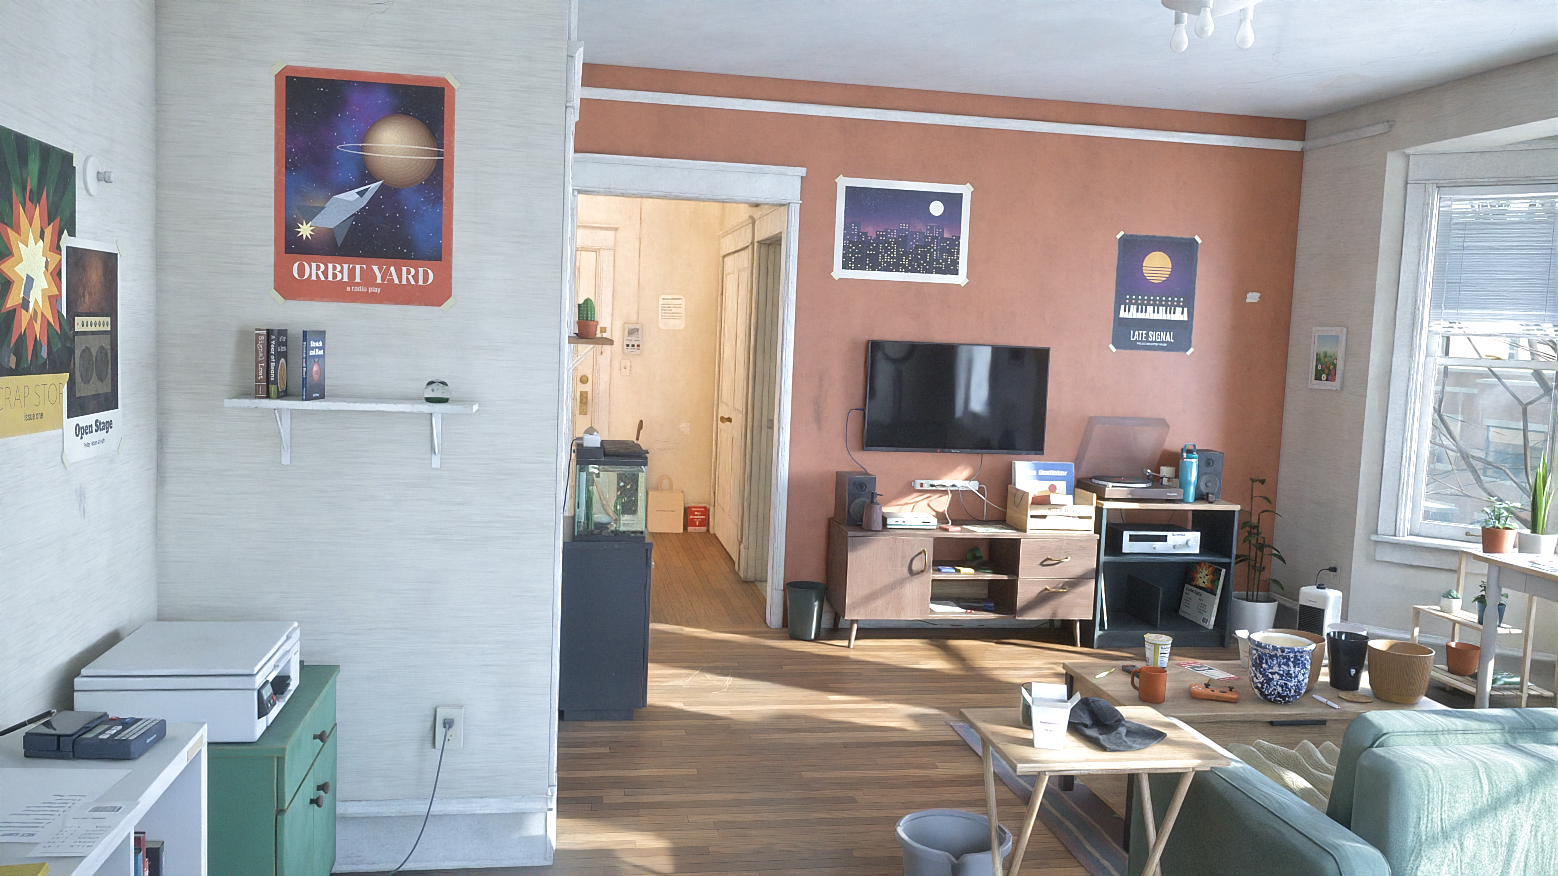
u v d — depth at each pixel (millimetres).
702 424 9030
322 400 3053
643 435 8962
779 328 6135
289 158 3114
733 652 5688
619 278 8823
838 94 5998
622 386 8901
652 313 8888
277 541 3199
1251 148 6403
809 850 3557
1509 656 5594
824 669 5466
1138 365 6409
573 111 3350
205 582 3178
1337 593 5717
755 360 7182
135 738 2005
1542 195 5562
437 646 3297
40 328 2411
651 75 5833
